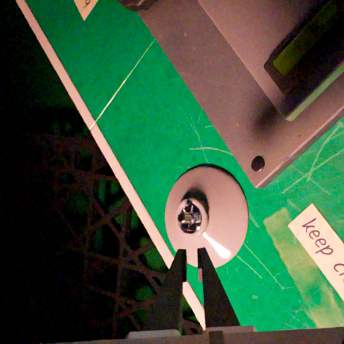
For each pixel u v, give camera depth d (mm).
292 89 240
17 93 1802
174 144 368
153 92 375
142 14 358
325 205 300
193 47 333
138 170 393
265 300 334
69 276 1502
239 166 335
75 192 1448
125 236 1345
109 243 1581
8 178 1688
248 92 311
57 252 1526
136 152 392
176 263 242
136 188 397
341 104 276
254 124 311
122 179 405
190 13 332
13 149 1702
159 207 384
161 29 349
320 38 223
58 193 1506
